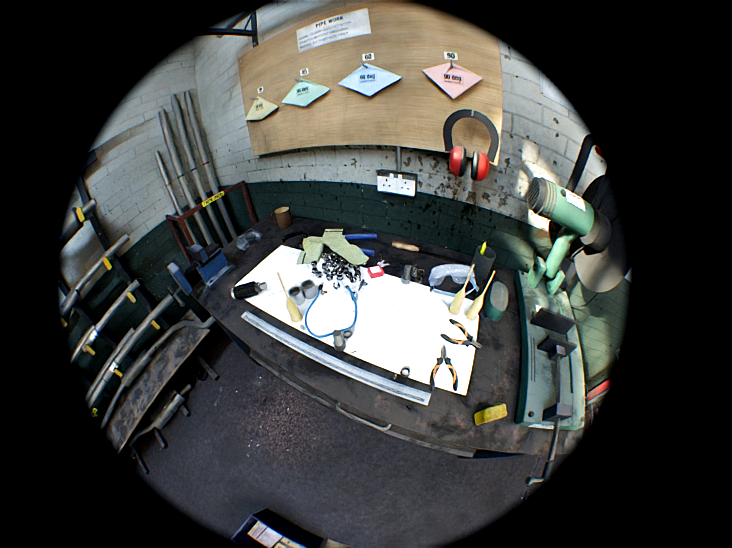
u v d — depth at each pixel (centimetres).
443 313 54.9
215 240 143.3
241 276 75.9
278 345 52.3
